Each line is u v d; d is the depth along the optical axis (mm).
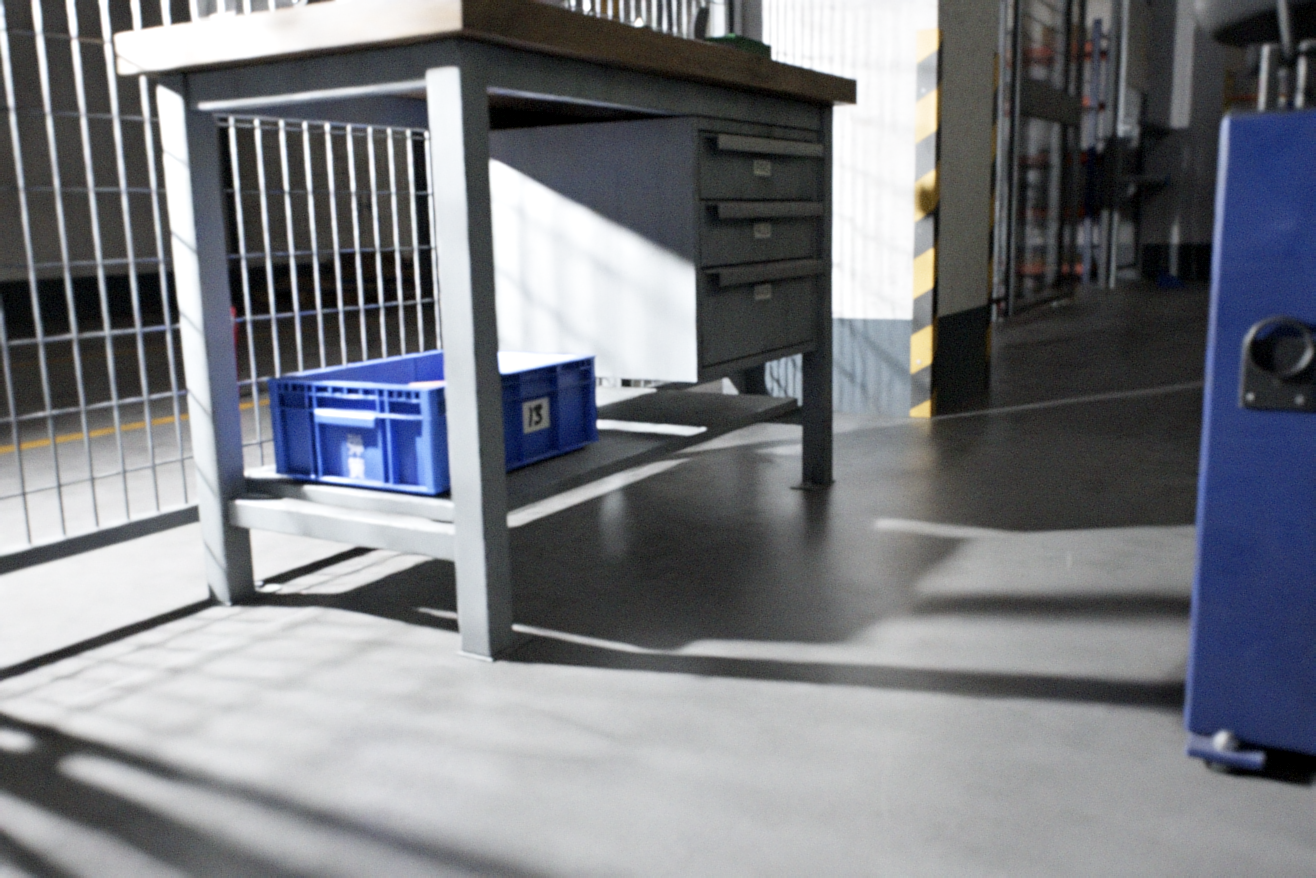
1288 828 1039
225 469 1697
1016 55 5458
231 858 1032
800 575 1807
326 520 1604
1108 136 7948
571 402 1860
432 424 1552
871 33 3074
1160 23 8921
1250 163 1065
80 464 2815
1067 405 3322
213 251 1651
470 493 1451
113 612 1709
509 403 1718
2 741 1282
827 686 1378
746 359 2078
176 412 1773
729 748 1223
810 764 1183
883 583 1758
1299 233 1055
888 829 1054
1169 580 1739
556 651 1511
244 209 8525
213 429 1676
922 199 3077
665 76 1765
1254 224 1071
